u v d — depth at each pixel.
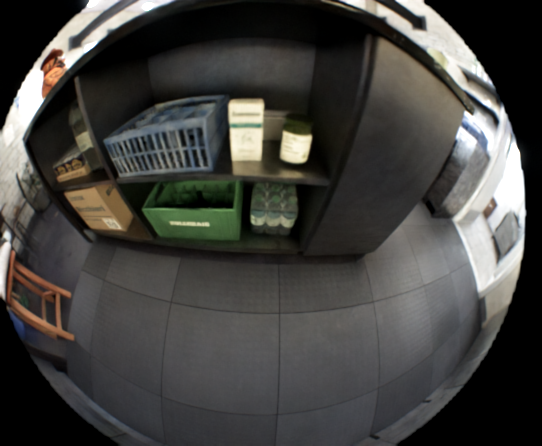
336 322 0.596
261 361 0.499
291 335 0.573
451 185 0.728
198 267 0.769
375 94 0.218
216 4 0.102
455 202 0.821
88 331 0.411
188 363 0.465
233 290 0.705
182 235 0.709
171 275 0.728
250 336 0.572
